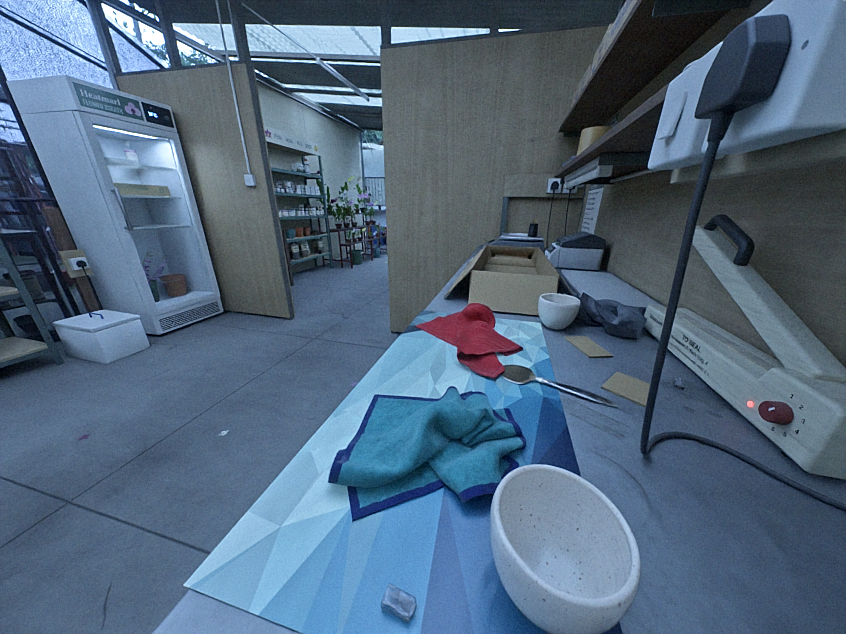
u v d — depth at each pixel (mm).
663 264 850
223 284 2951
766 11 190
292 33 2721
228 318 2918
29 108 1949
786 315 380
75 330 2013
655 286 881
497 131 1907
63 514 1075
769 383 351
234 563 219
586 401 418
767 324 387
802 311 447
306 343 2436
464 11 2106
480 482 265
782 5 179
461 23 2252
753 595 209
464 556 227
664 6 655
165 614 822
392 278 2466
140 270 2275
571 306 621
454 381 455
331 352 2298
